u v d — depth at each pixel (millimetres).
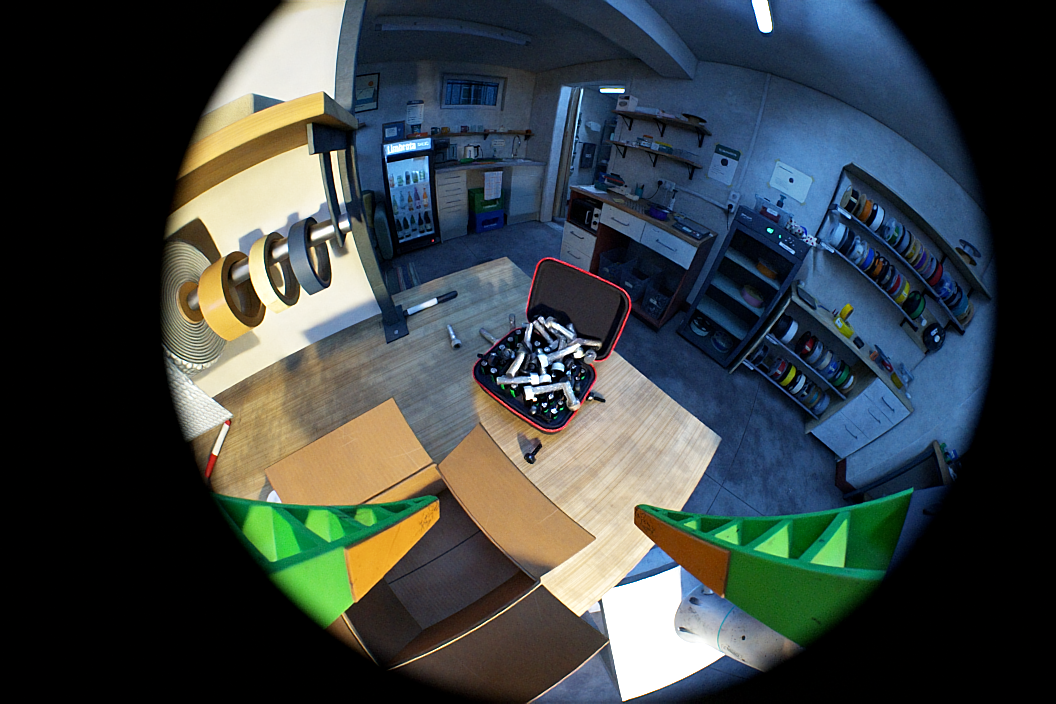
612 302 349
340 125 103
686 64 998
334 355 274
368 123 1275
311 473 66
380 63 904
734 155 1254
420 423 253
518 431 287
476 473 144
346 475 90
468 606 68
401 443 140
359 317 321
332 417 192
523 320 466
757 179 1207
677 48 852
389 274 1787
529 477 236
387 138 1310
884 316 642
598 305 360
